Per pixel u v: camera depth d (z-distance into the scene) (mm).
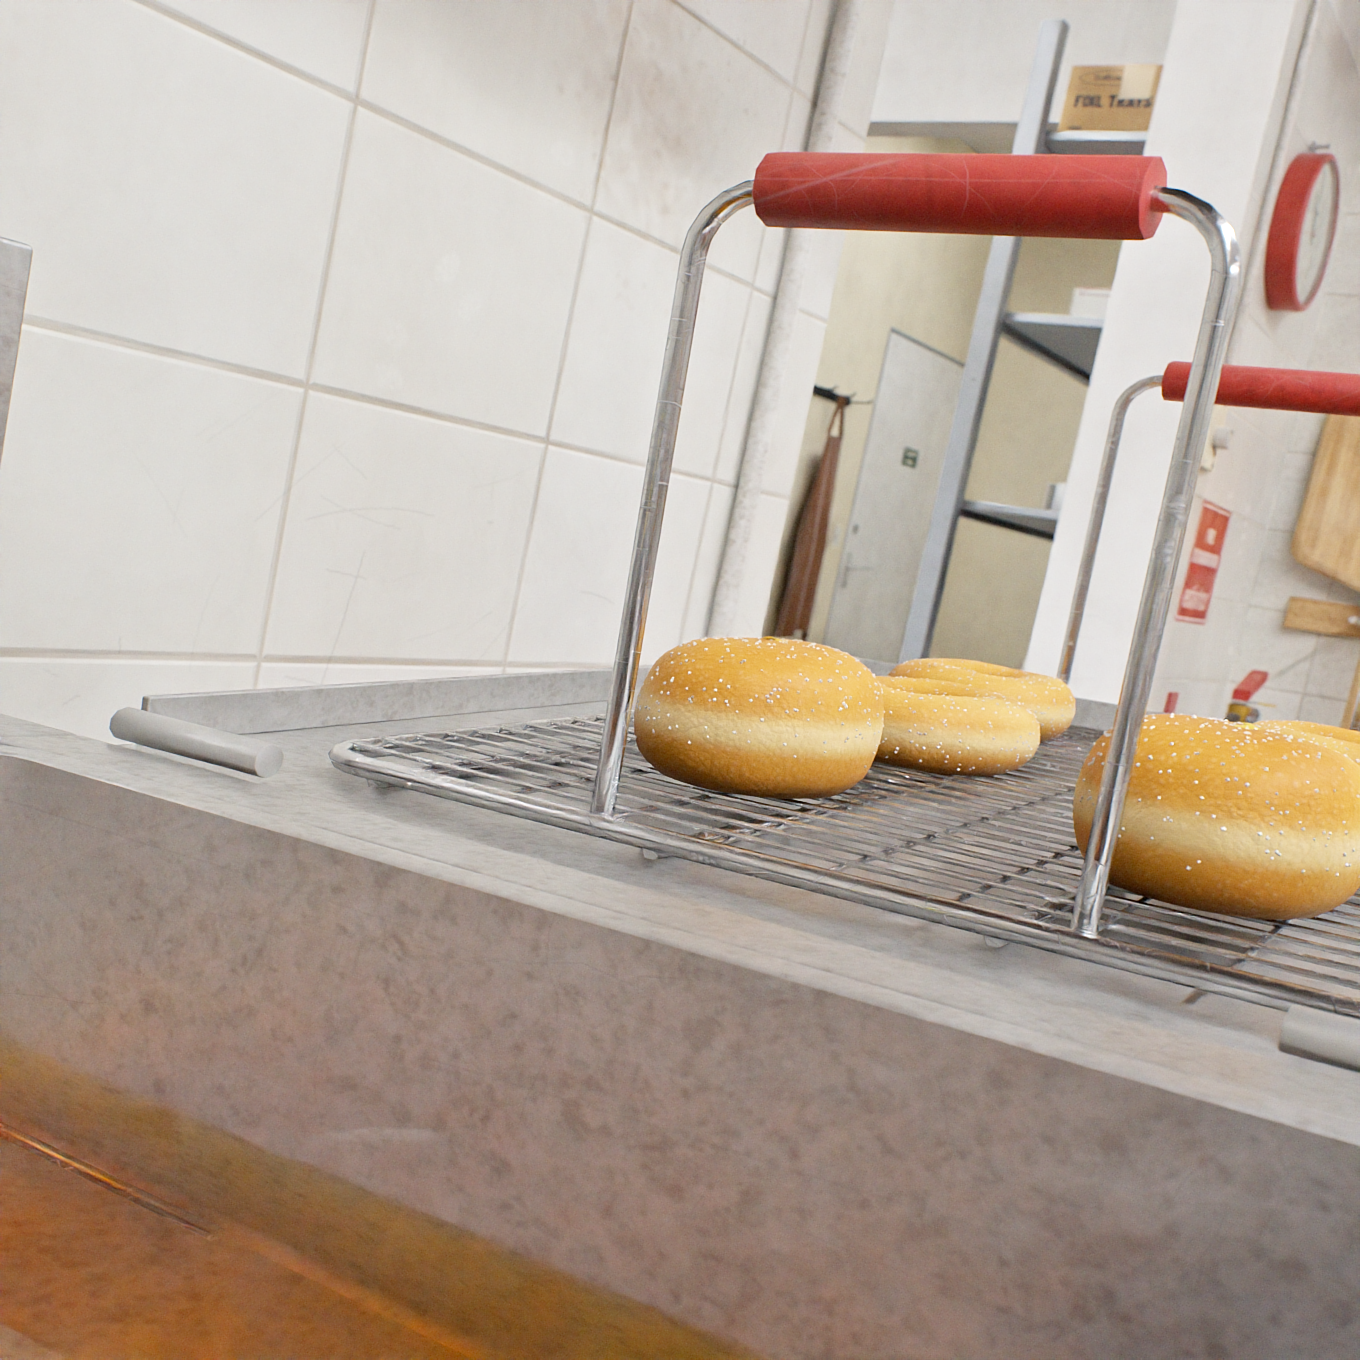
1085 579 817
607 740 462
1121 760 390
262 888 408
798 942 368
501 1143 373
